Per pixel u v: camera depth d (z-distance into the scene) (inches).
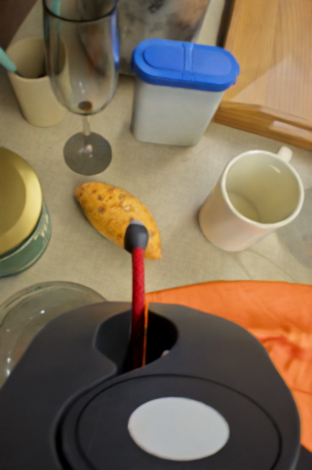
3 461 2.23
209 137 18.88
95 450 2.43
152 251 15.46
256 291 16.63
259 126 18.54
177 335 4.49
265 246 17.44
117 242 15.60
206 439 2.58
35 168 17.27
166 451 2.44
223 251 17.12
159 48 13.96
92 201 15.37
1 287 15.50
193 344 4.08
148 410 2.89
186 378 3.40
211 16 21.42
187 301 16.12
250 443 2.55
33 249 14.48
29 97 15.71
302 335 15.24
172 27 16.44
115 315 5.10
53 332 4.23
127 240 7.62
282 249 17.50
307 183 18.74
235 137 19.06
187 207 17.58
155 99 15.10
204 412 2.89
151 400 3.04
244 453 2.45
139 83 14.62
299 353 15.62
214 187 15.01
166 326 5.02
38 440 2.49
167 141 18.10
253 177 16.21
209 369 3.57
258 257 17.24
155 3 14.94
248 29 20.99
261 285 16.75
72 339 4.07
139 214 15.10
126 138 18.30
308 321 16.40
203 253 16.98
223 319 5.12
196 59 14.01
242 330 4.59
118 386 3.22
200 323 4.80
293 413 2.91
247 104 17.80
